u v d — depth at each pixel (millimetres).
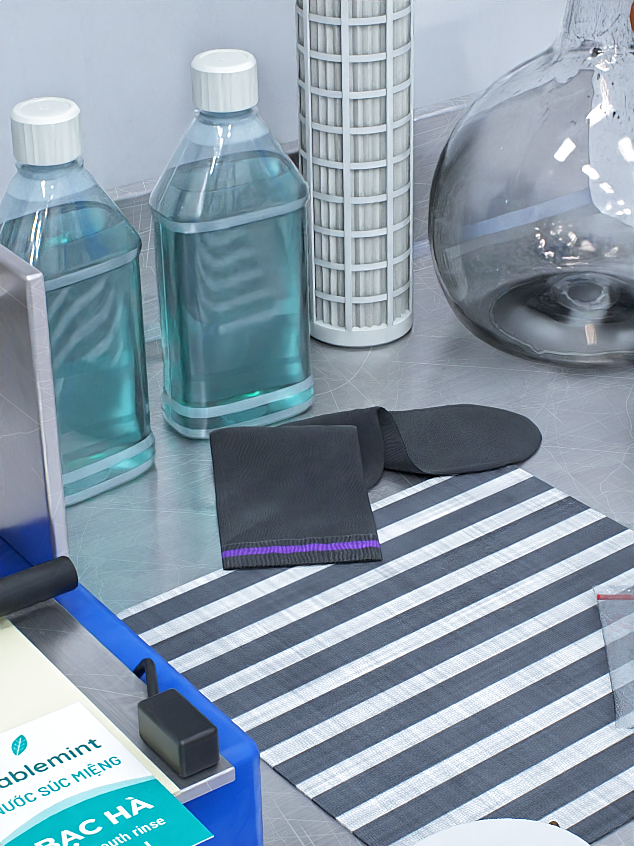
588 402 1122
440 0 1325
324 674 894
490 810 809
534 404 1121
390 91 1117
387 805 813
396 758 840
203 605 946
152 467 1066
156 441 1092
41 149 953
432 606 941
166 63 1218
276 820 808
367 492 1028
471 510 1018
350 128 1122
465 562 974
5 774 669
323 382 1150
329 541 989
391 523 1008
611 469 1054
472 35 1353
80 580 970
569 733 853
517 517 1011
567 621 927
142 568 978
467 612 936
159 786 662
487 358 1173
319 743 850
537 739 849
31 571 753
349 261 1160
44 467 757
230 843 704
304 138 1150
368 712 869
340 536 993
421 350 1184
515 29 1374
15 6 1144
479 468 1051
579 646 909
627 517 1011
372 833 798
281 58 1268
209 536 1003
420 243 1295
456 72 1358
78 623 751
